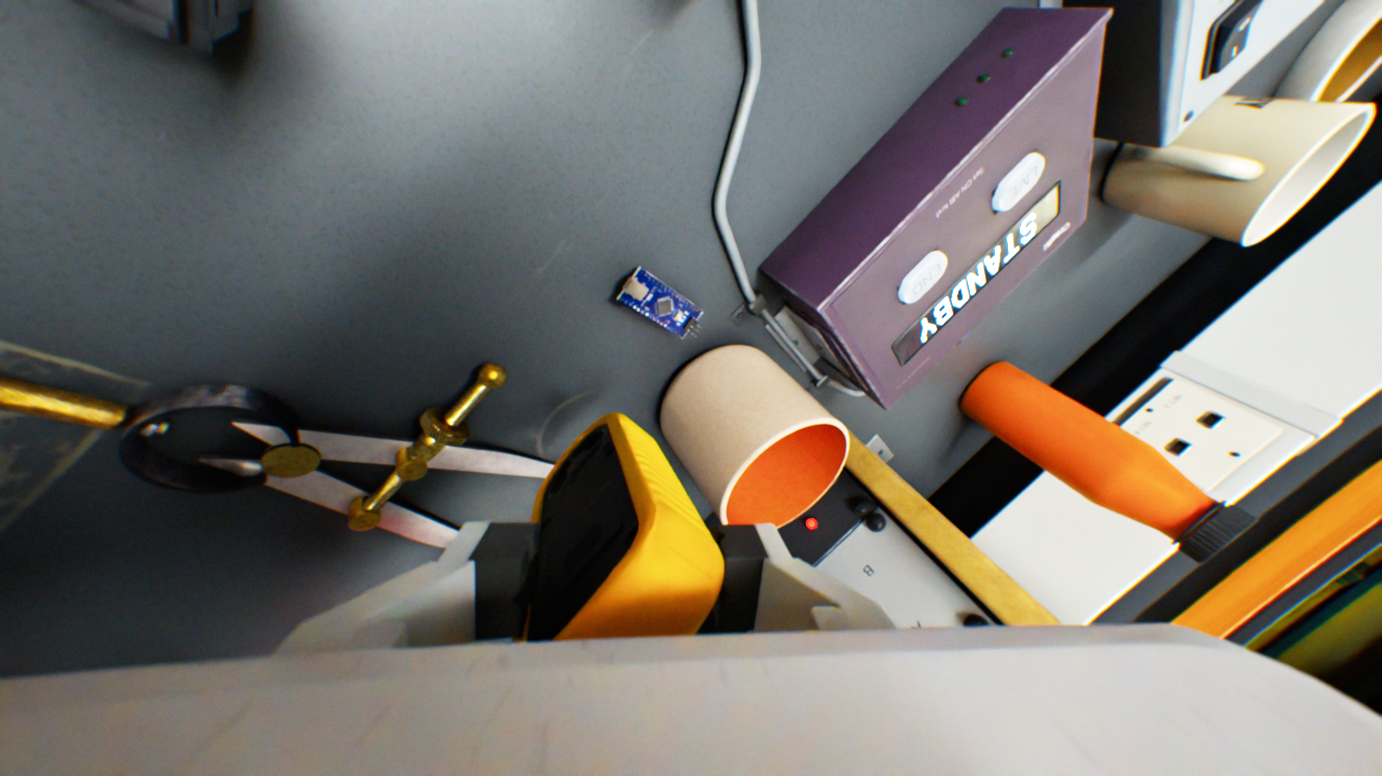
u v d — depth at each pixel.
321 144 0.143
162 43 0.121
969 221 0.241
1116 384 0.581
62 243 0.132
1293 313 0.475
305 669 0.054
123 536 0.179
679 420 0.250
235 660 0.055
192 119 0.130
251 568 0.210
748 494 0.282
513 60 0.154
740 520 0.260
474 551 0.092
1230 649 0.074
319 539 0.218
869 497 0.313
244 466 0.177
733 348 0.262
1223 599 0.459
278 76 0.132
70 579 0.179
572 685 0.054
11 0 0.110
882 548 0.296
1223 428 0.461
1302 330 0.467
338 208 0.154
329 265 0.161
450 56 0.146
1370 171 0.548
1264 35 0.254
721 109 0.196
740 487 0.286
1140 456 0.382
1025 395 0.441
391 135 0.150
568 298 0.210
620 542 0.096
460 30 0.144
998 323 0.433
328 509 0.211
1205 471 0.455
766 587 0.099
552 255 0.195
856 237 0.226
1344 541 0.439
